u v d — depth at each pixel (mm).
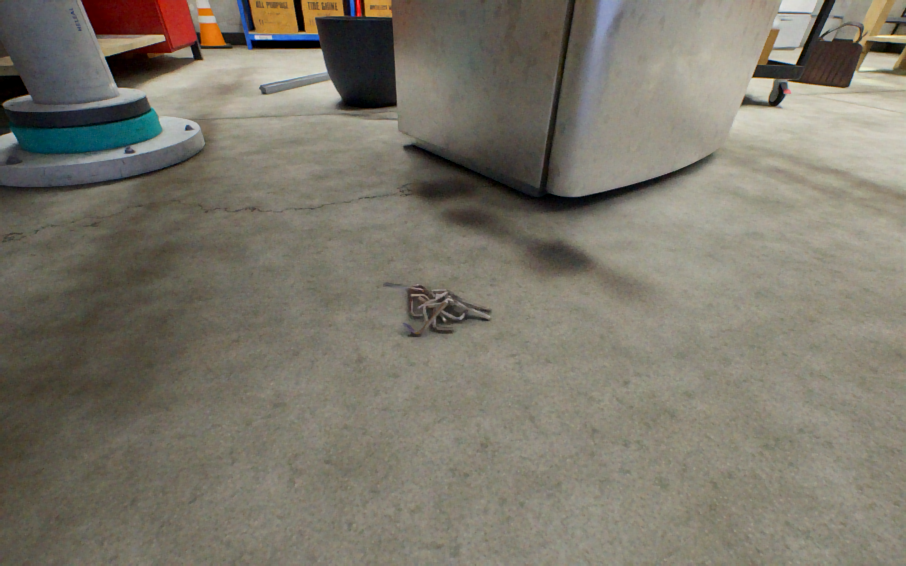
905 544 323
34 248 670
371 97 1576
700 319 552
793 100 1948
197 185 910
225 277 612
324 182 941
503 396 436
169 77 2130
